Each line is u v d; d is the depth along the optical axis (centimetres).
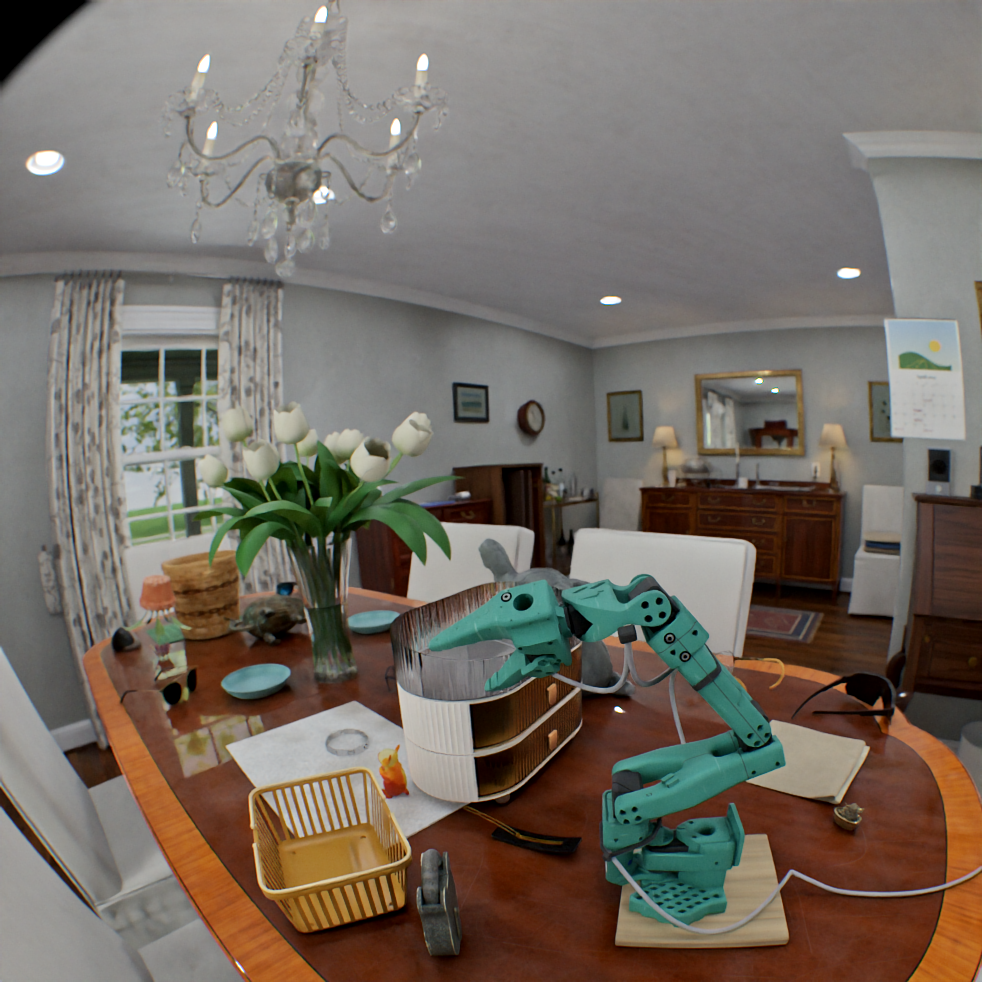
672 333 469.4
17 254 118.4
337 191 175.8
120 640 110.7
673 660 35.9
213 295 220.6
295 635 126.6
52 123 61.4
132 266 176.8
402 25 82.8
